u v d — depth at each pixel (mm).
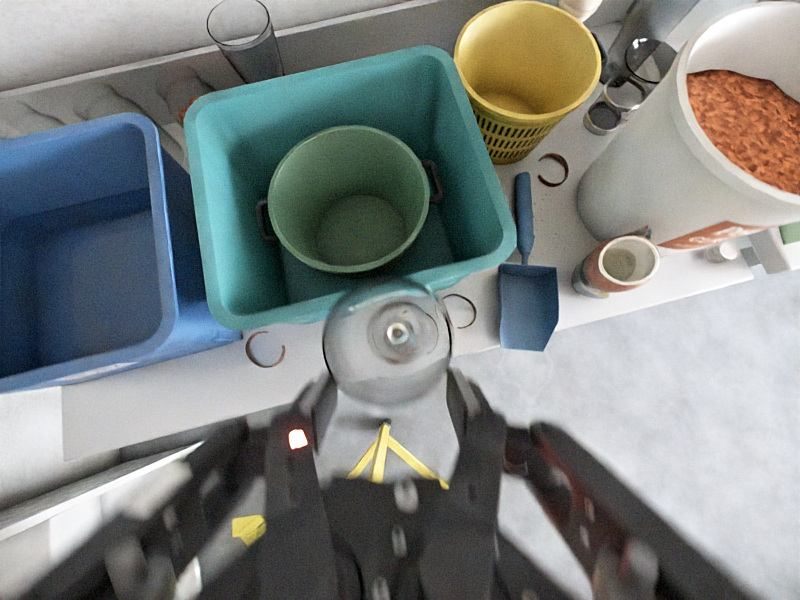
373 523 59
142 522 59
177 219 346
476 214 349
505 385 1257
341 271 336
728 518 1146
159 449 1229
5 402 923
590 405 1236
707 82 360
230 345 449
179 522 66
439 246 471
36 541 677
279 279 443
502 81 511
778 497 1157
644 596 51
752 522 1142
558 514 79
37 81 444
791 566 1111
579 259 467
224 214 337
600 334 1293
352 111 390
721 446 1197
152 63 433
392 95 382
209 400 434
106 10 388
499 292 425
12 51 404
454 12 470
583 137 511
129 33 417
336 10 454
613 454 1197
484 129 427
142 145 361
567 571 1119
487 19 419
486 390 1254
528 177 468
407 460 1017
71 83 430
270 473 66
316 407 106
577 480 69
